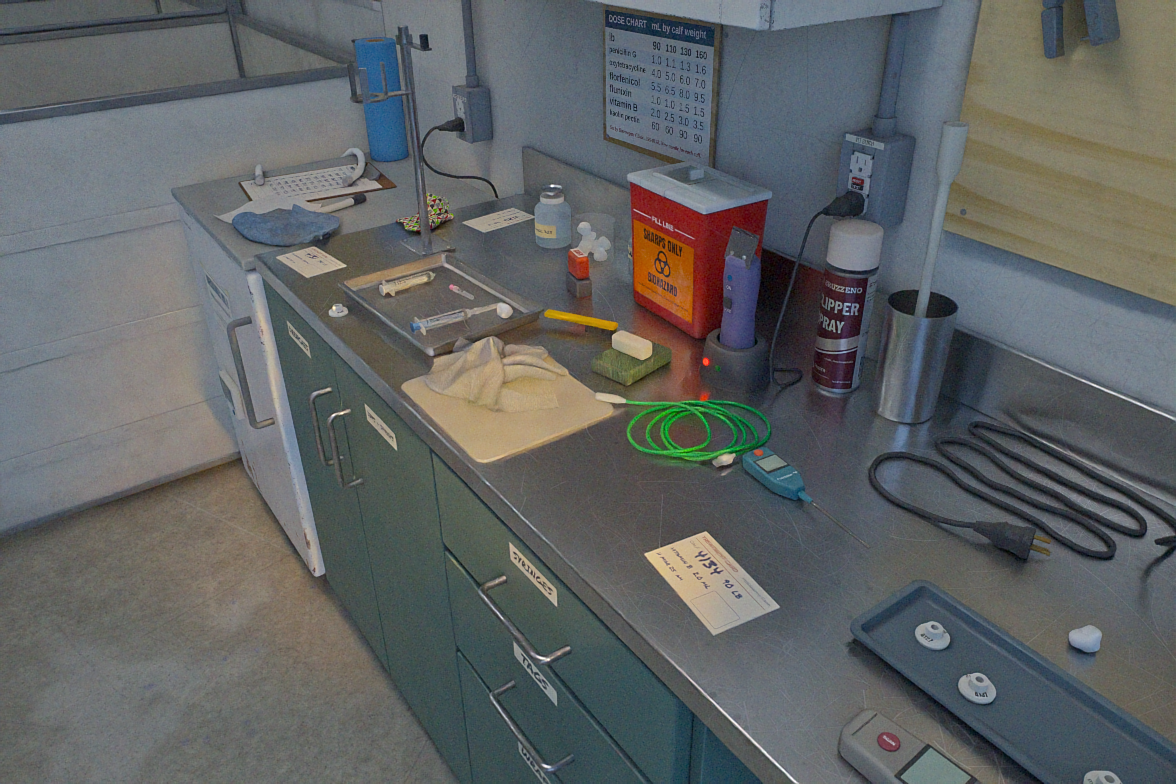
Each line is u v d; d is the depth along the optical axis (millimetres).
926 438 1103
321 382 1540
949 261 1138
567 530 960
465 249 1666
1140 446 991
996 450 1079
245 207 1937
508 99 1912
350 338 1358
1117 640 814
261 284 1723
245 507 2459
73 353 2231
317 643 2024
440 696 1523
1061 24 896
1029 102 971
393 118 2187
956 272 1135
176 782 1719
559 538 949
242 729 1824
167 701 1887
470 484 1079
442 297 1475
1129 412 990
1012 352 1088
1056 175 971
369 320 1411
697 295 1298
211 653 2002
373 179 2087
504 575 1088
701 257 1264
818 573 897
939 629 806
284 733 1814
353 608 1903
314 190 2027
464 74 2039
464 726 1455
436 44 2106
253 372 1933
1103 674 781
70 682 1934
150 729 1826
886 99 1103
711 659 802
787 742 725
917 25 1075
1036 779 692
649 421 1145
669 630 833
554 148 1822
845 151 1148
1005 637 798
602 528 962
